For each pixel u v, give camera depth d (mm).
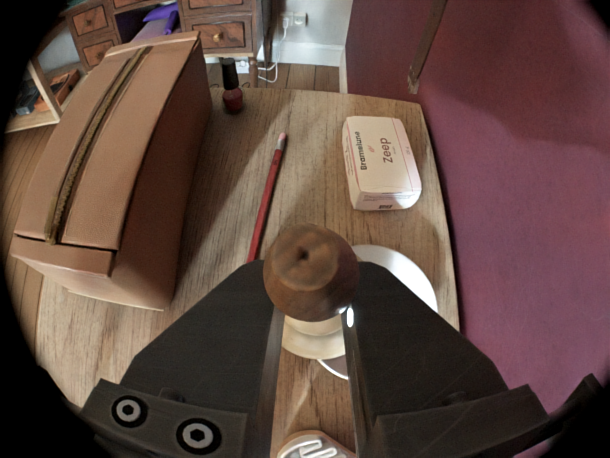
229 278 97
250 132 318
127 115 186
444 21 316
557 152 153
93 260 131
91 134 174
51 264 123
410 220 285
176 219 235
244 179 288
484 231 246
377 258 243
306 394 200
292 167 301
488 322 218
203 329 71
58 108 963
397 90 537
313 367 212
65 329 183
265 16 1130
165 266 207
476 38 247
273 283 62
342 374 190
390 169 270
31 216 133
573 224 136
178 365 57
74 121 180
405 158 279
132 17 954
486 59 234
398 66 529
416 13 415
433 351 67
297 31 1420
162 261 202
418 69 243
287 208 278
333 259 54
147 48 235
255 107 338
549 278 153
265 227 266
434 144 369
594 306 107
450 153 323
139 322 207
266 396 62
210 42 1037
